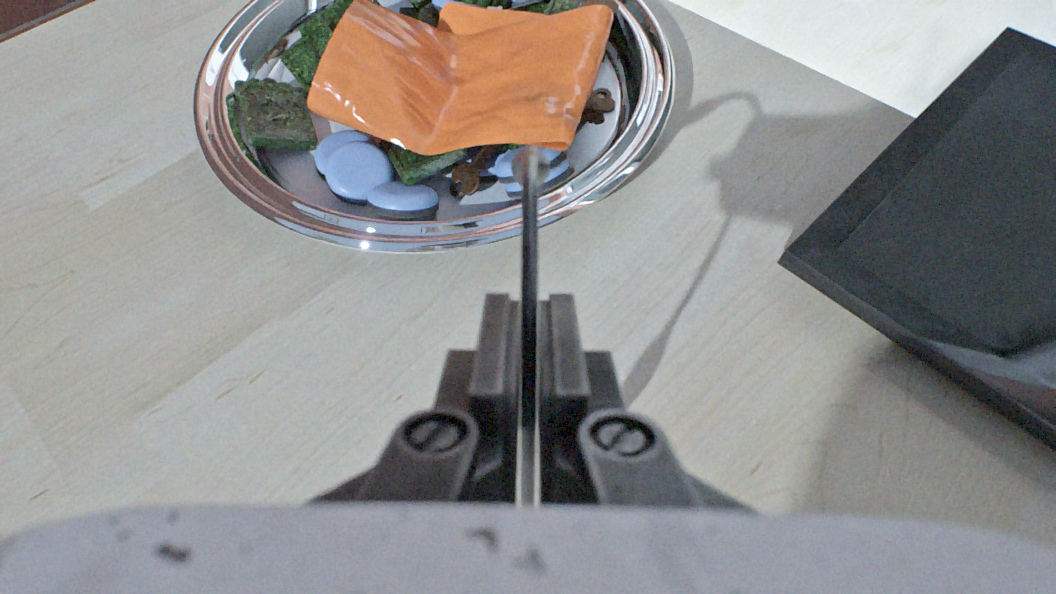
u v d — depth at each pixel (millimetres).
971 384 251
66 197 344
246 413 271
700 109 372
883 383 272
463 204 333
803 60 395
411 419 84
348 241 290
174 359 287
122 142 367
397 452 77
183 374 282
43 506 251
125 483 255
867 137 356
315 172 349
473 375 90
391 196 303
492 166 336
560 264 311
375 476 73
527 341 116
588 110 344
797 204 329
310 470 256
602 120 340
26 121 380
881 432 260
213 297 305
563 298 116
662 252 314
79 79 401
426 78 338
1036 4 422
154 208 338
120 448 264
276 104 359
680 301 298
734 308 295
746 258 311
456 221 298
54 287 310
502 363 93
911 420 263
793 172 342
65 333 296
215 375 282
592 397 98
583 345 286
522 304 117
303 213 307
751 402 269
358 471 256
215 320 298
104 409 274
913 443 257
